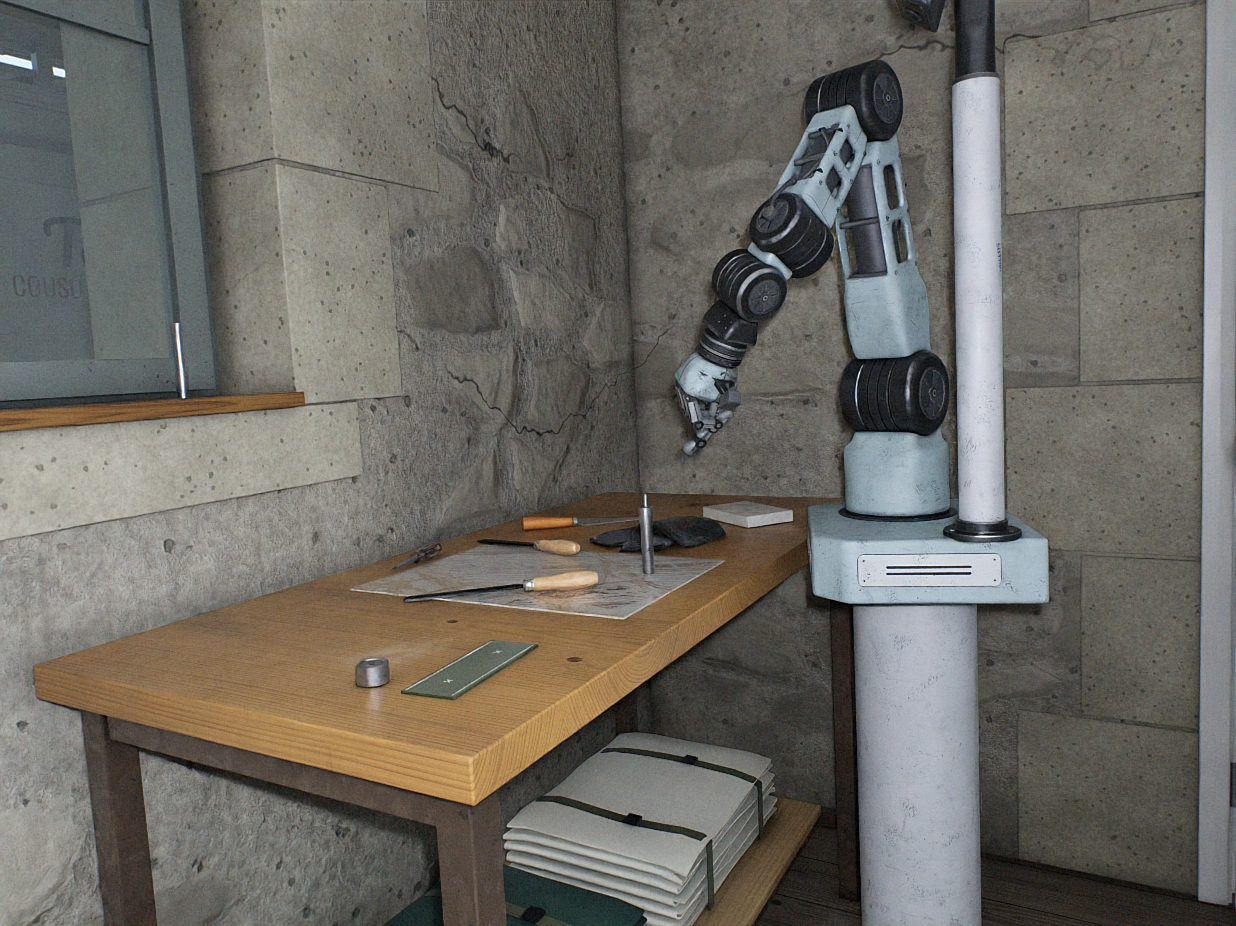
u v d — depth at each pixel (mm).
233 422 1257
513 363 1849
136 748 1033
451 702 817
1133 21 1706
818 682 2162
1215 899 1790
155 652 1021
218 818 1242
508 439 1834
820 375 2078
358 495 1471
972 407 1065
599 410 2157
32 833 1029
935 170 1909
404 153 1562
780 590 2184
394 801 792
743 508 1656
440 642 1002
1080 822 1907
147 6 1300
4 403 1160
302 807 1370
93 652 1034
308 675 913
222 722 843
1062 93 1776
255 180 1348
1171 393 1742
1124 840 1869
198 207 1367
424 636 1028
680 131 2181
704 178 2164
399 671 911
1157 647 1801
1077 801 1905
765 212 1061
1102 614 1843
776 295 1083
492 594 1195
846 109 1118
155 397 1343
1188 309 1714
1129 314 1762
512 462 1846
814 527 1199
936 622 1208
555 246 1987
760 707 2244
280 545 1334
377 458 1509
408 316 1575
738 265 1083
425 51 1609
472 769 699
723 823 1593
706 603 1104
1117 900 1818
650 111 2214
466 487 1716
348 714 801
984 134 1029
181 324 1279
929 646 1211
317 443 1389
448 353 1669
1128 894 1835
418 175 1593
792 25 2022
